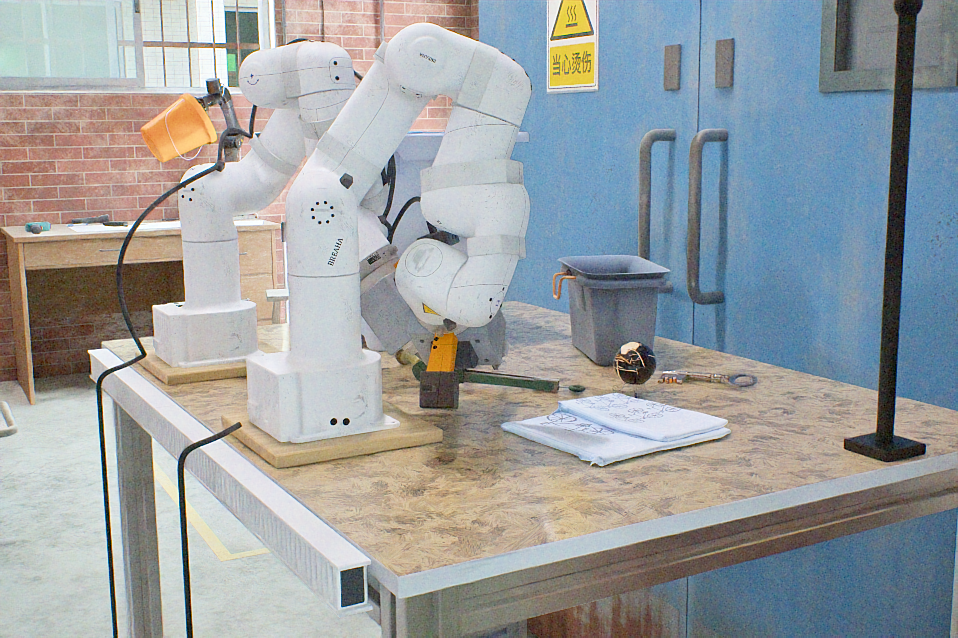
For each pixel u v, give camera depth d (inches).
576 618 98.37
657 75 81.46
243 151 232.36
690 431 48.61
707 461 46.35
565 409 52.78
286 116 65.20
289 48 58.77
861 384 66.60
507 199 47.97
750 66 72.69
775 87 70.83
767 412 54.08
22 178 213.61
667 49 79.67
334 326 48.64
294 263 48.47
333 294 48.40
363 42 240.89
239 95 230.29
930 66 60.09
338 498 42.20
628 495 42.21
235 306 64.54
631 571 40.11
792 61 69.32
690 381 60.71
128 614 76.24
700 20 76.80
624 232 86.86
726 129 75.27
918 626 64.39
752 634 77.49
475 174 48.21
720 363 65.17
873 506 46.54
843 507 45.01
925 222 61.45
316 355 48.75
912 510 47.12
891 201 45.51
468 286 48.18
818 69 67.46
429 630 36.66
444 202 48.68
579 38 89.97
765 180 72.37
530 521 39.55
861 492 45.39
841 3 65.92
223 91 220.20
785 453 47.37
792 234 70.62
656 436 48.02
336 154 52.35
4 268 214.47
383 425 49.44
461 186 48.35
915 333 62.72
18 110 211.57
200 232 63.14
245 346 64.50
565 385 60.07
